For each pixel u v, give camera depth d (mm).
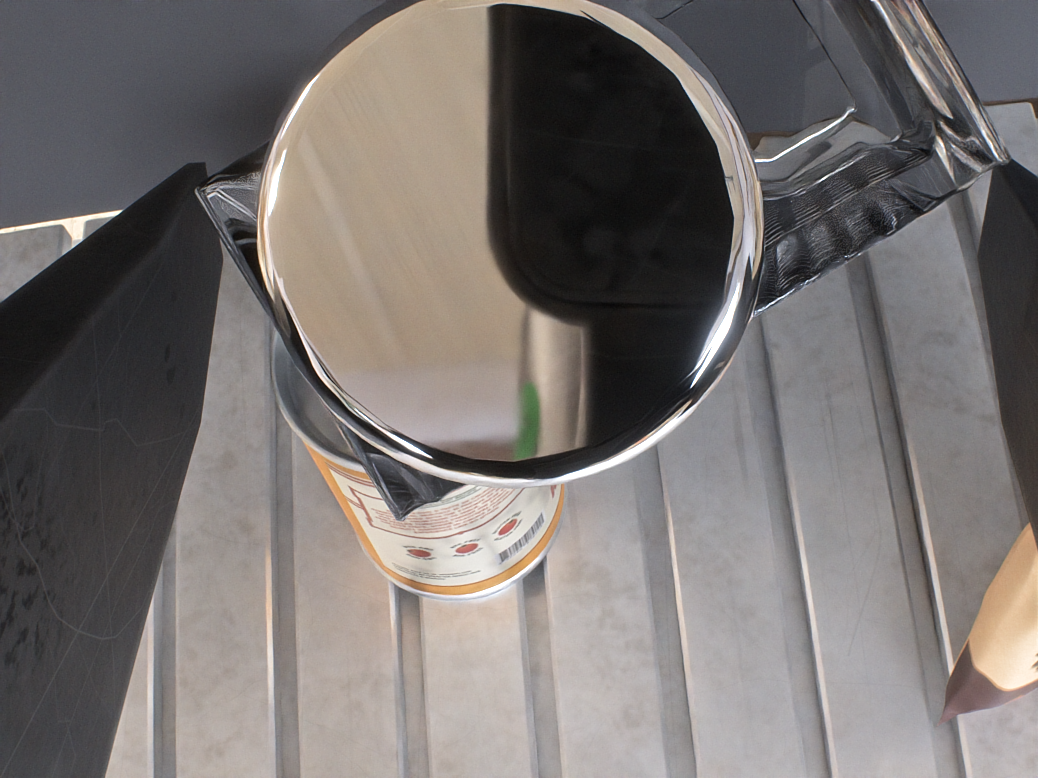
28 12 463
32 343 98
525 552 477
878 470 494
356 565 499
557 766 475
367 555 496
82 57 486
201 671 488
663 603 495
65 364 98
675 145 69
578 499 501
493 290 71
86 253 110
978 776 447
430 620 488
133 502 111
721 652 473
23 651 95
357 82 70
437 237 71
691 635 477
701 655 474
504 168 70
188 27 479
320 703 480
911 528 496
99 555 106
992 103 858
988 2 497
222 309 546
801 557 485
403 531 435
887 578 478
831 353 513
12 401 92
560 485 487
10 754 94
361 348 73
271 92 514
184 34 482
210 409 529
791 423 504
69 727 103
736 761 458
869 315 531
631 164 69
